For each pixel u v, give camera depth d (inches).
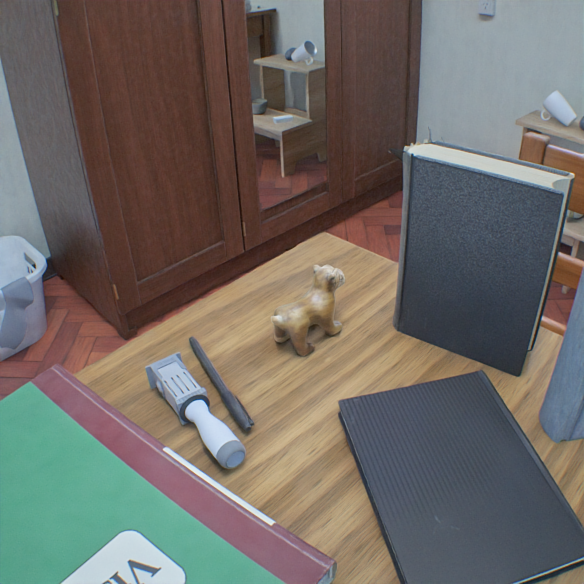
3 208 73.45
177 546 14.52
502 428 17.91
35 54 54.24
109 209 59.78
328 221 89.72
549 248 17.57
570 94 75.66
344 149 83.53
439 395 19.38
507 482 16.11
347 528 16.02
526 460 16.72
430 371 21.42
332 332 23.26
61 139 57.79
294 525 16.20
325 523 16.21
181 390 20.06
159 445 17.58
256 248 80.56
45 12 48.30
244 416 19.42
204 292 76.72
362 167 88.89
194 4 56.90
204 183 68.17
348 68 77.16
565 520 14.73
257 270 27.82
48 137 60.82
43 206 73.41
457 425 18.18
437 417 18.54
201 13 57.61
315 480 17.56
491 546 14.35
